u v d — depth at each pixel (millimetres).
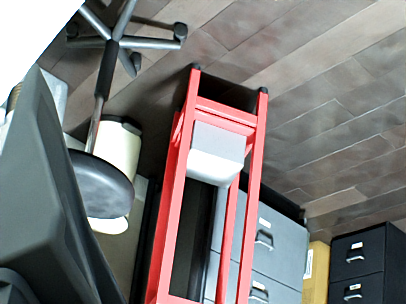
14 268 104
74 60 2177
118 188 1566
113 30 1805
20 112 146
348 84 1991
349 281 2923
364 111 2108
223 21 1846
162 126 2476
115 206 1656
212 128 2060
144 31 1961
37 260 103
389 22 1688
